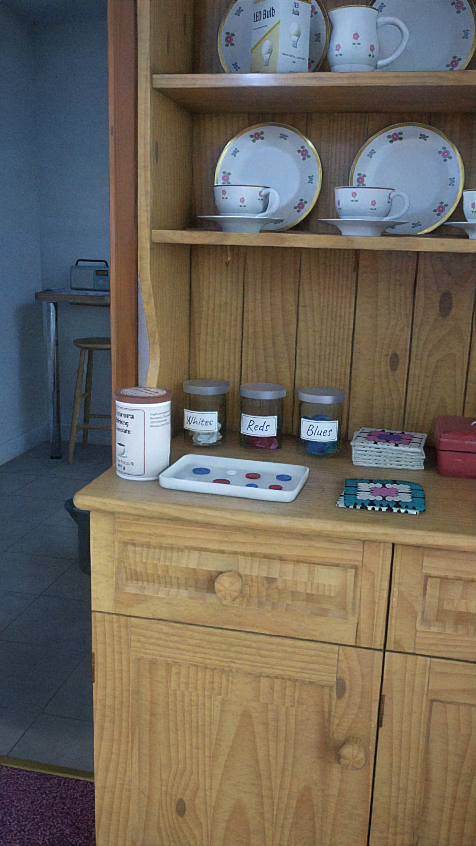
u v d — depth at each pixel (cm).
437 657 100.6
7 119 385.9
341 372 135.1
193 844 115.6
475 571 96.5
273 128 126.9
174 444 131.1
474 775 103.1
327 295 132.5
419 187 123.9
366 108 120.5
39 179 422.6
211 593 106.0
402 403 134.1
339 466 121.2
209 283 136.4
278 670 105.6
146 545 106.4
